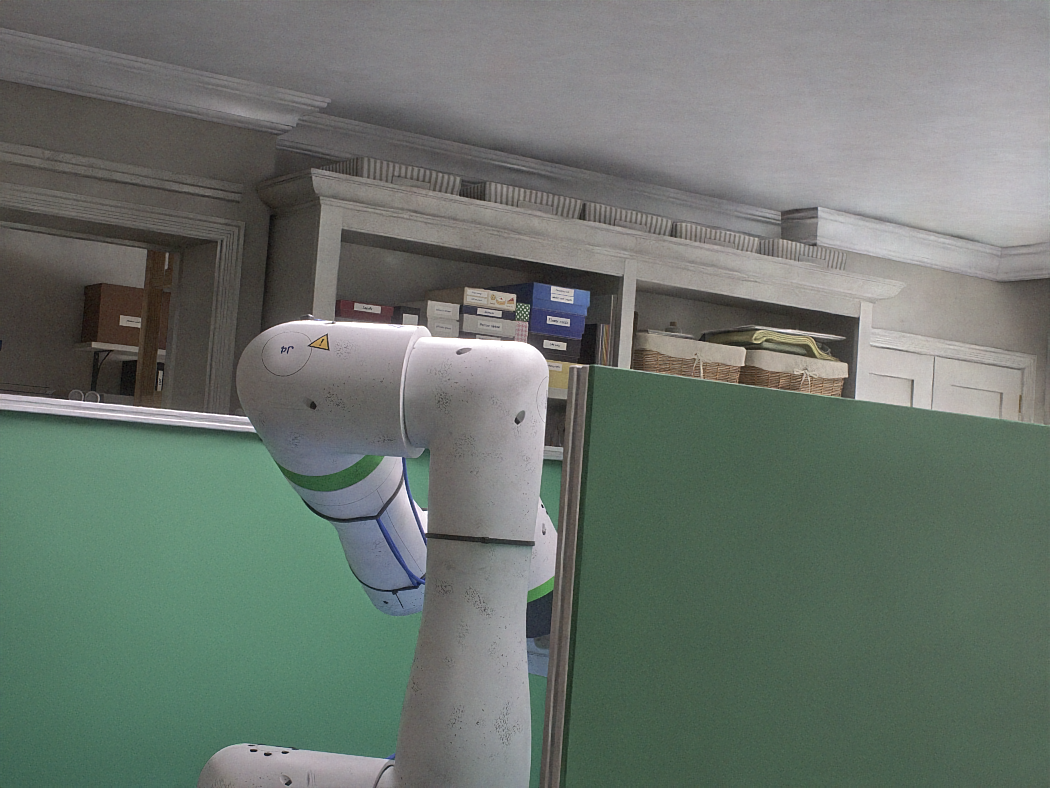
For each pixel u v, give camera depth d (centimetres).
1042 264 550.9
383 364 146.2
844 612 107.9
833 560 107.4
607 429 96.6
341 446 149.9
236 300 406.5
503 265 454.5
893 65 345.8
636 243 442.5
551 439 444.7
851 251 531.3
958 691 114.4
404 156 452.0
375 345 147.5
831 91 370.8
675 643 99.5
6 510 205.4
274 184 403.4
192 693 219.6
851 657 108.3
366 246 436.2
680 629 99.7
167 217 396.8
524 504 145.8
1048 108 370.9
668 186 495.2
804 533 105.9
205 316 408.3
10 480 205.8
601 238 436.1
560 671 96.0
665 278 455.1
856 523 108.7
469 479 144.3
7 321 644.2
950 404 559.2
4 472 205.3
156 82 392.2
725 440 102.0
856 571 108.6
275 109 410.5
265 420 149.8
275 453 155.1
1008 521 117.7
